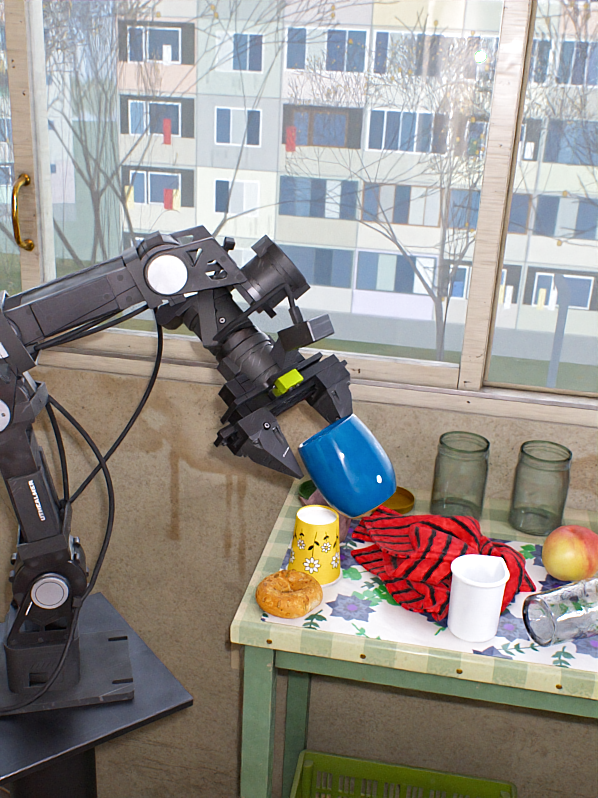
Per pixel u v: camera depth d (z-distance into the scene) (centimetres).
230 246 98.2
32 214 148.4
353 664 115.5
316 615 114.2
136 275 90.1
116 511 164.5
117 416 157.3
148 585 169.1
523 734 165.2
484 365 147.1
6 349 88.7
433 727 168.4
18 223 145.1
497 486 148.4
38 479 95.4
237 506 159.2
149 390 113.5
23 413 92.7
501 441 145.4
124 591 170.7
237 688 174.0
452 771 171.3
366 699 169.0
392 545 127.2
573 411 142.1
